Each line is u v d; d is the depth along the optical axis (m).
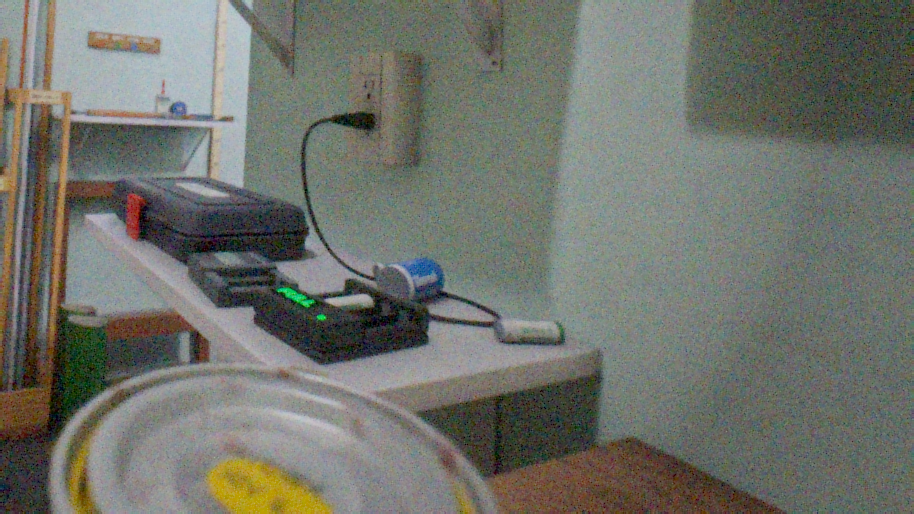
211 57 2.518
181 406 0.181
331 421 0.180
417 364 0.392
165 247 0.638
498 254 0.524
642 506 0.337
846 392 0.325
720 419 0.373
